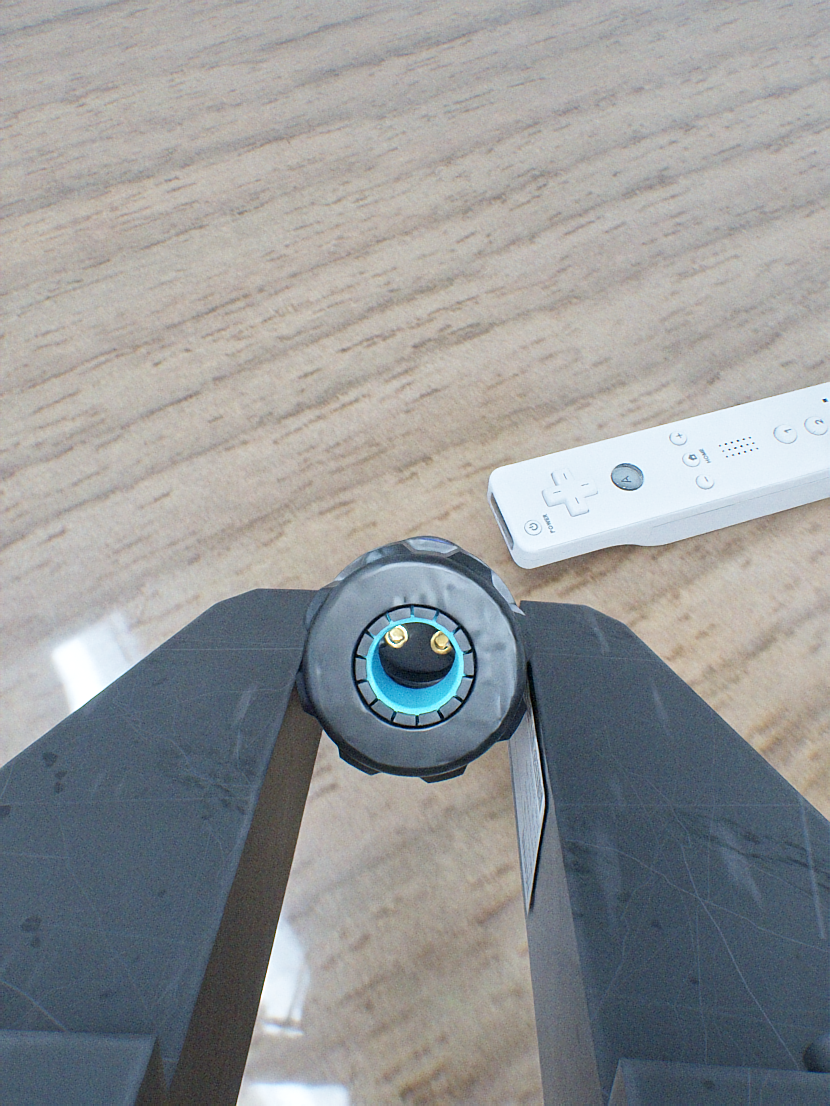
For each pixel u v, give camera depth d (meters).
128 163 0.397
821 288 0.357
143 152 0.402
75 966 0.061
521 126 0.419
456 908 0.222
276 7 0.480
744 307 0.350
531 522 0.255
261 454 0.303
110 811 0.076
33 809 0.075
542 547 0.251
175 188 0.387
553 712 0.093
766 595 0.275
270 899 0.087
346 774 0.241
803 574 0.280
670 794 0.081
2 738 0.245
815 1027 0.059
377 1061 0.203
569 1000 0.066
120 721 0.088
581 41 0.465
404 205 0.383
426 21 0.474
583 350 0.335
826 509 0.294
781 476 0.267
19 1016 0.057
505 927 0.219
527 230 0.375
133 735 0.086
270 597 0.114
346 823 0.233
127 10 0.475
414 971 0.214
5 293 0.347
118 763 0.082
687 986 0.062
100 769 0.081
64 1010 0.058
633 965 0.063
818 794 0.240
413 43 0.461
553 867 0.077
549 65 0.451
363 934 0.218
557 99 0.433
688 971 0.063
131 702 0.091
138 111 0.421
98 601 0.270
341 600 0.090
